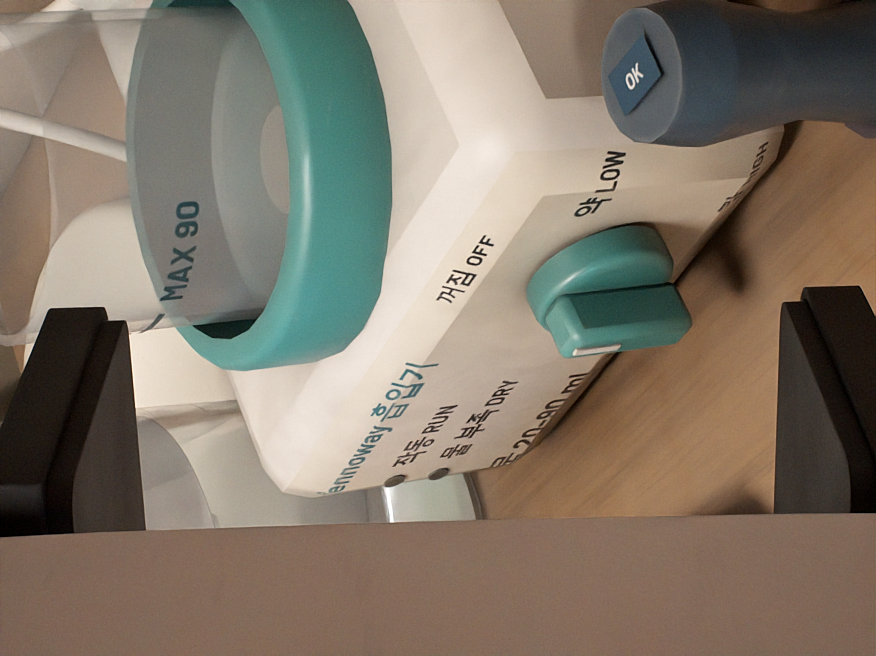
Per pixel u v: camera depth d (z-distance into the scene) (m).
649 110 0.358
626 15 0.361
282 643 0.128
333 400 0.445
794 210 0.425
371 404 0.443
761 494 0.442
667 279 0.420
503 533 0.139
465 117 0.390
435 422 0.458
